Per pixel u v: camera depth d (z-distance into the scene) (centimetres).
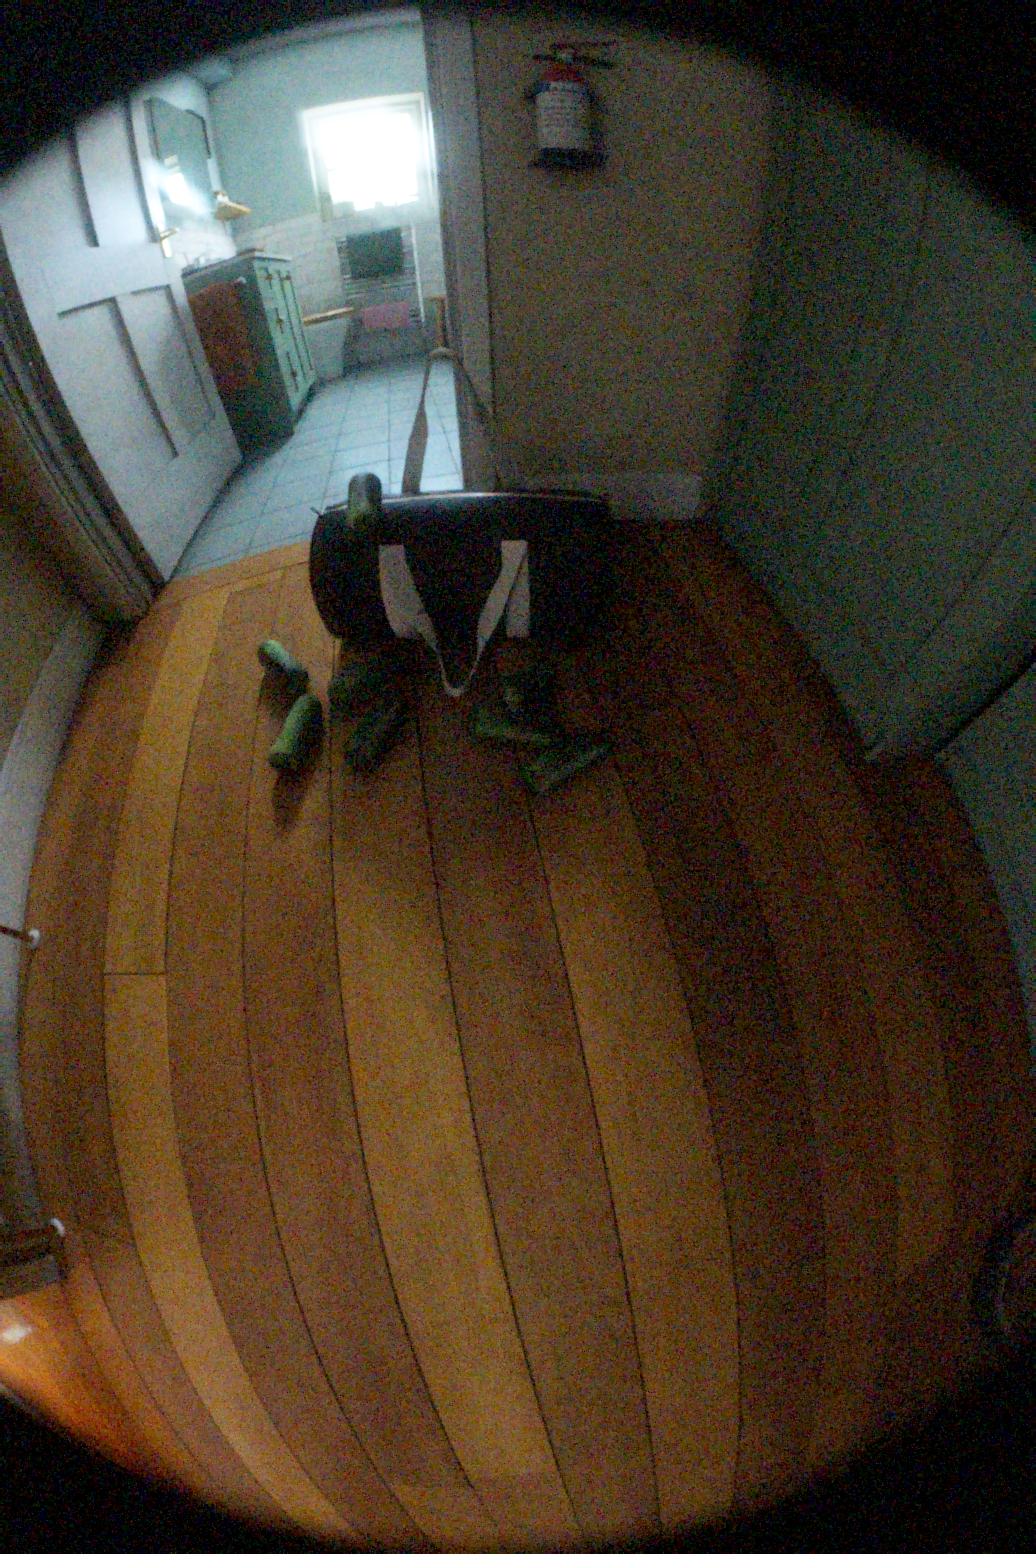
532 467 84.2
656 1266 33.3
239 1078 46.7
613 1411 19.3
